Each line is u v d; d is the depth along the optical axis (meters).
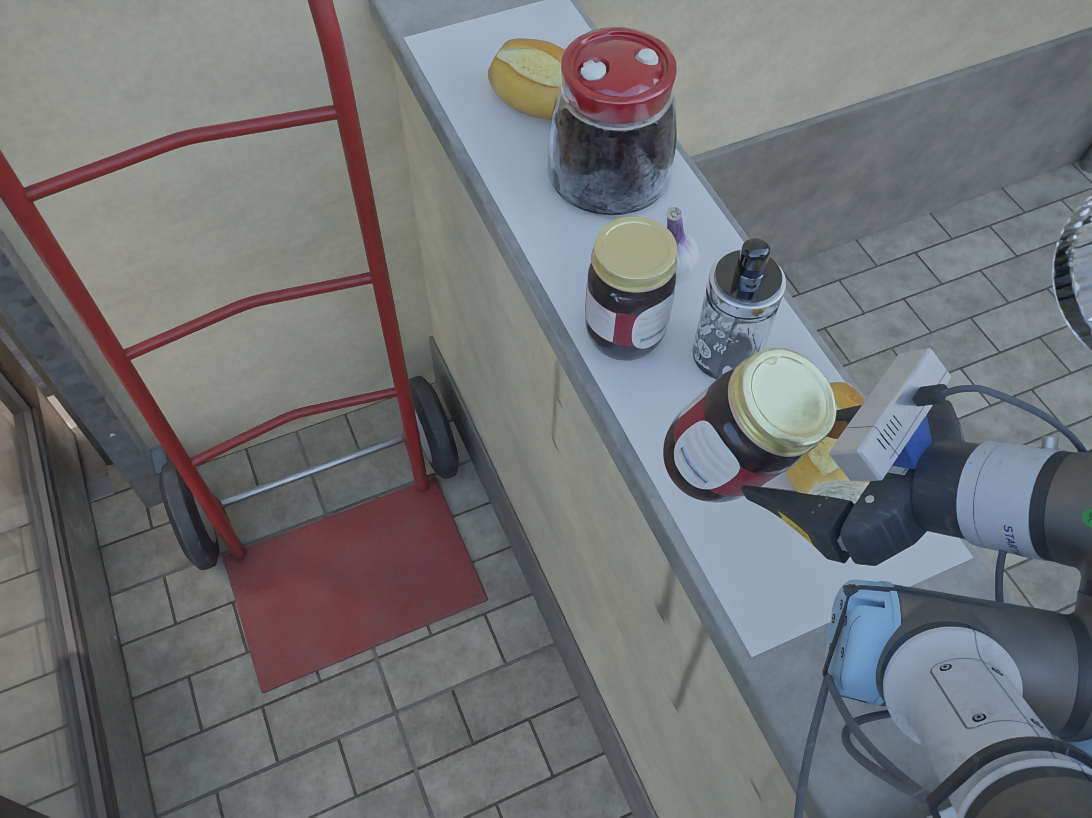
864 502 0.604
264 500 1.864
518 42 1.102
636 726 1.349
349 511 1.844
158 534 1.824
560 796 1.587
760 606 0.814
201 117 1.302
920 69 1.862
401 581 1.772
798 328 0.969
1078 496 0.518
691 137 1.741
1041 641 0.495
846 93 1.826
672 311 0.978
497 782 1.597
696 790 1.153
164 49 1.208
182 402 1.739
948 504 0.575
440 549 1.806
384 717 1.651
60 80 1.186
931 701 0.442
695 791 1.159
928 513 0.588
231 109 1.311
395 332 1.441
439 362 1.861
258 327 1.666
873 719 0.514
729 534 0.848
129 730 1.566
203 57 1.237
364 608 1.745
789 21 1.615
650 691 1.199
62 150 1.259
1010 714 0.409
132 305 1.512
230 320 1.625
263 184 1.431
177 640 1.717
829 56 1.724
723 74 1.648
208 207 1.423
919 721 0.447
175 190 1.377
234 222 1.465
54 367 1.472
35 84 1.178
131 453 1.704
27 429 1.681
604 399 0.924
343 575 1.777
